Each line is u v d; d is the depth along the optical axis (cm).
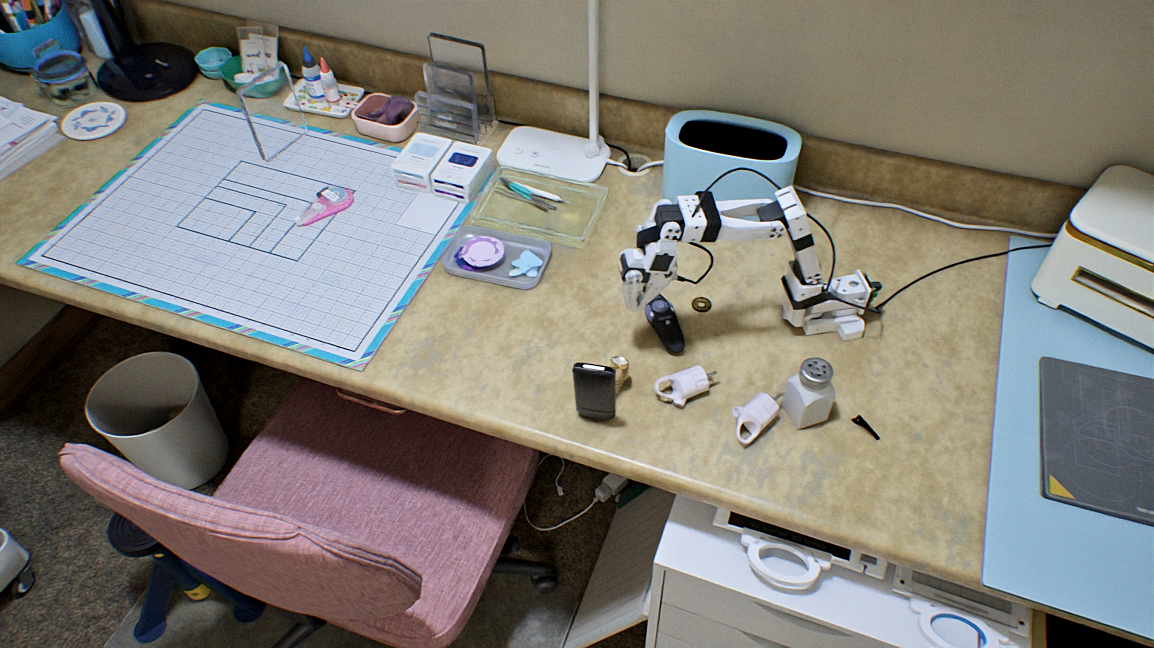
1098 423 111.1
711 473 109.2
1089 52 115.3
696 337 123.5
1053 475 106.4
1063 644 106.4
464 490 142.3
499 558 165.4
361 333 124.5
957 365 119.4
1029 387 116.0
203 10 167.0
